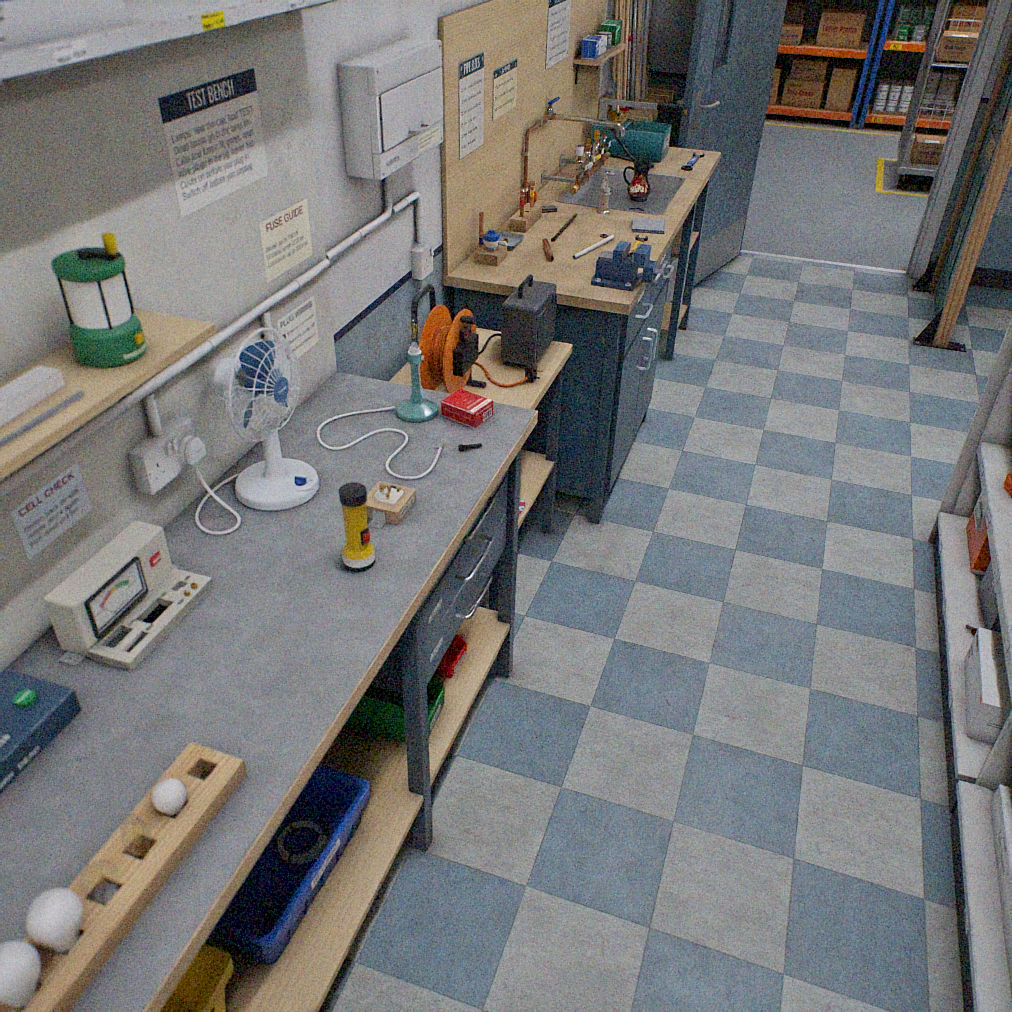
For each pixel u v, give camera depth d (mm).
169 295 1691
